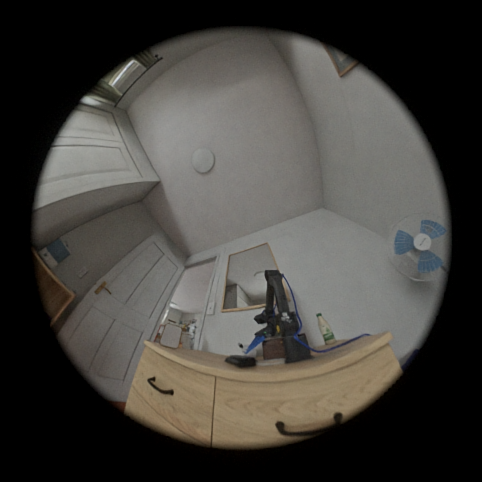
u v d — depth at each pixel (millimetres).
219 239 1717
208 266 2150
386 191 348
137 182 752
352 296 398
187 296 3273
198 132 826
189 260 1818
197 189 1234
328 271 620
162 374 145
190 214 1444
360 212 692
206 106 644
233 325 609
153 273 1072
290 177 1135
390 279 281
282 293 389
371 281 372
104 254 609
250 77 423
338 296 454
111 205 673
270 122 767
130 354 371
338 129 476
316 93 362
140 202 1224
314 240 933
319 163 985
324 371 84
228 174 1137
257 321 417
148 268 1034
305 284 642
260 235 1483
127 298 652
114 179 498
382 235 485
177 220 1497
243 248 1393
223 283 1007
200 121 749
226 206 1383
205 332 617
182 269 1613
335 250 716
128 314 581
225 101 622
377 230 533
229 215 1463
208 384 127
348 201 810
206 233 1646
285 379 103
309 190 1213
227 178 1166
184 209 1394
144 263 1001
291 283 704
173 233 1644
